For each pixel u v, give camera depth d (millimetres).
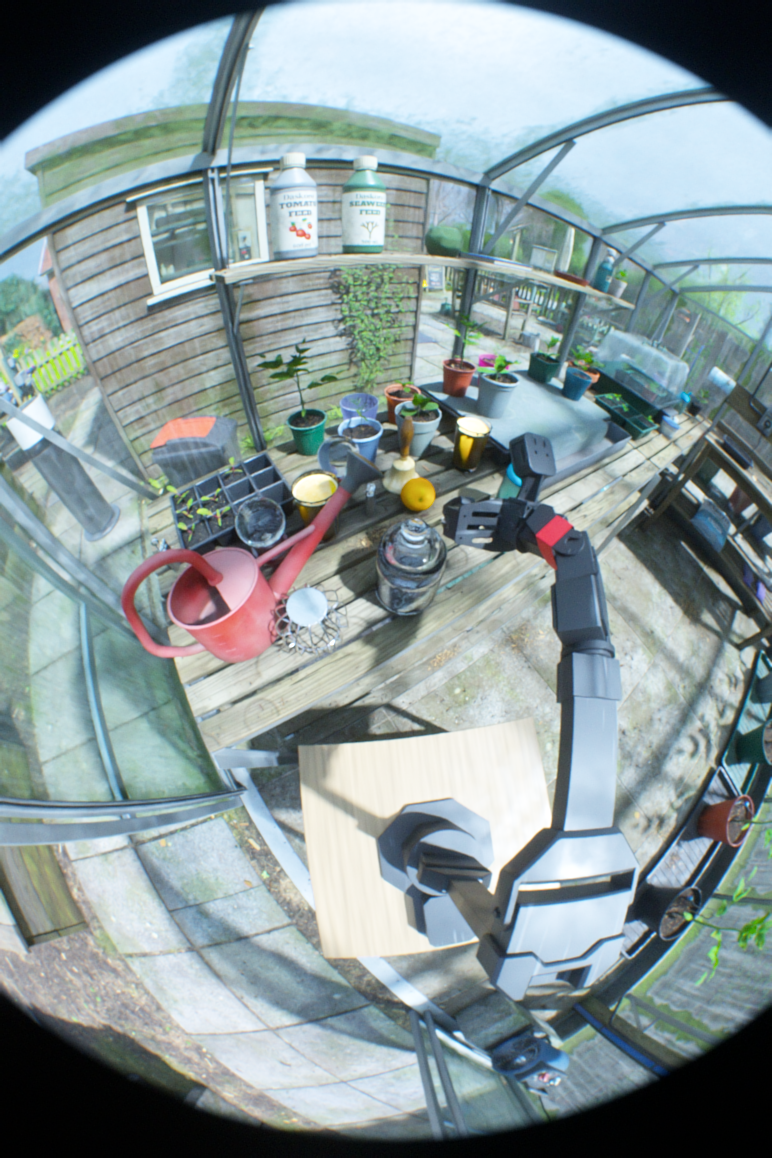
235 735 385
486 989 461
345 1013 386
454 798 492
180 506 550
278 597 461
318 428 648
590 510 667
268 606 420
